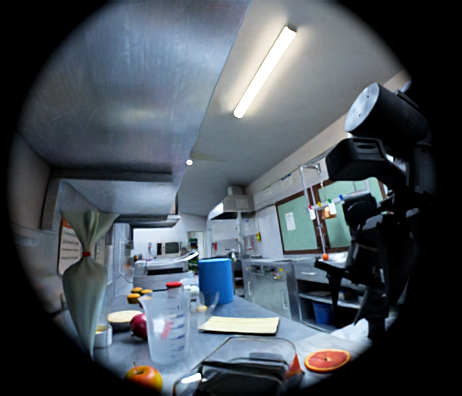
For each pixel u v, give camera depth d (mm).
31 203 351
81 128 309
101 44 180
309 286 2413
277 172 3828
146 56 203
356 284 333
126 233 1675
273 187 3941
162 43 191
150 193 689
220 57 215
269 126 2833
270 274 2714
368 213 327
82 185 560
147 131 340
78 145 356
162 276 1266
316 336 409
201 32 184
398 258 163
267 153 3508
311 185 2873
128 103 270
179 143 388
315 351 332
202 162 4123
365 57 1644
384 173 178
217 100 2488
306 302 2325
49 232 429
